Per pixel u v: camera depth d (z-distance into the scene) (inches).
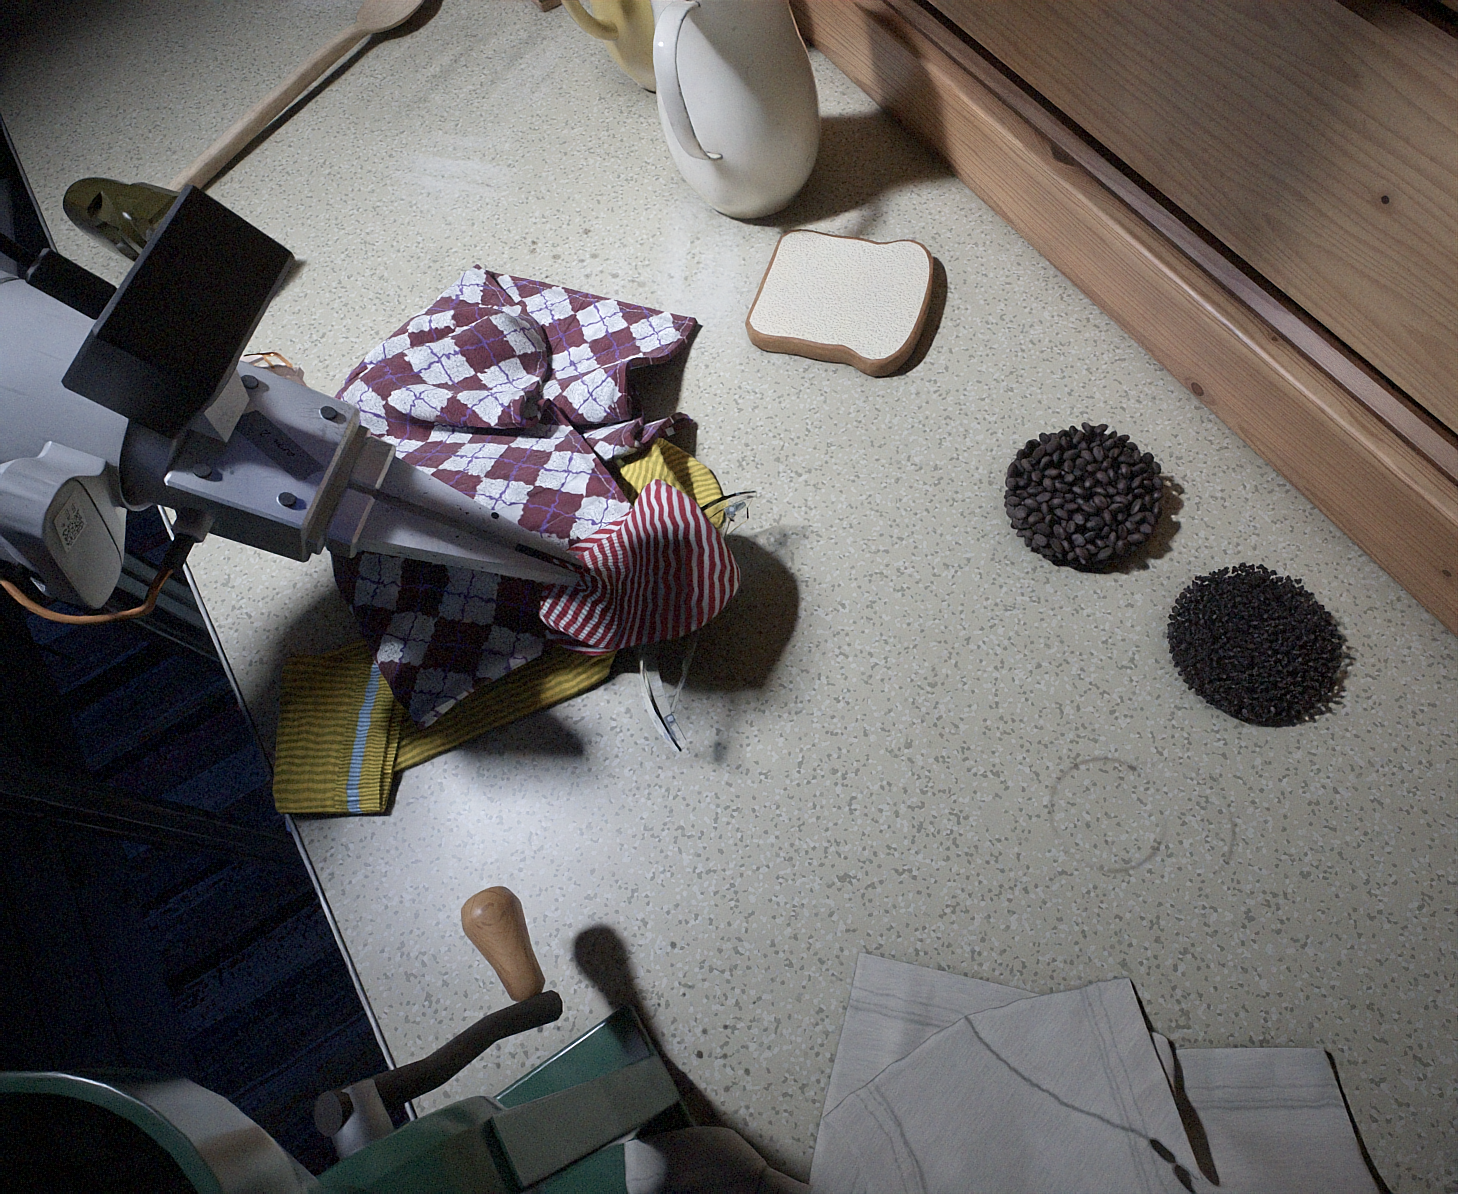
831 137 24.11
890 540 18.95
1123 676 17.46
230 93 26.09
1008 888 15.94
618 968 15.70
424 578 17.42
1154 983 15.19
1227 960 15.28
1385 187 14.28
